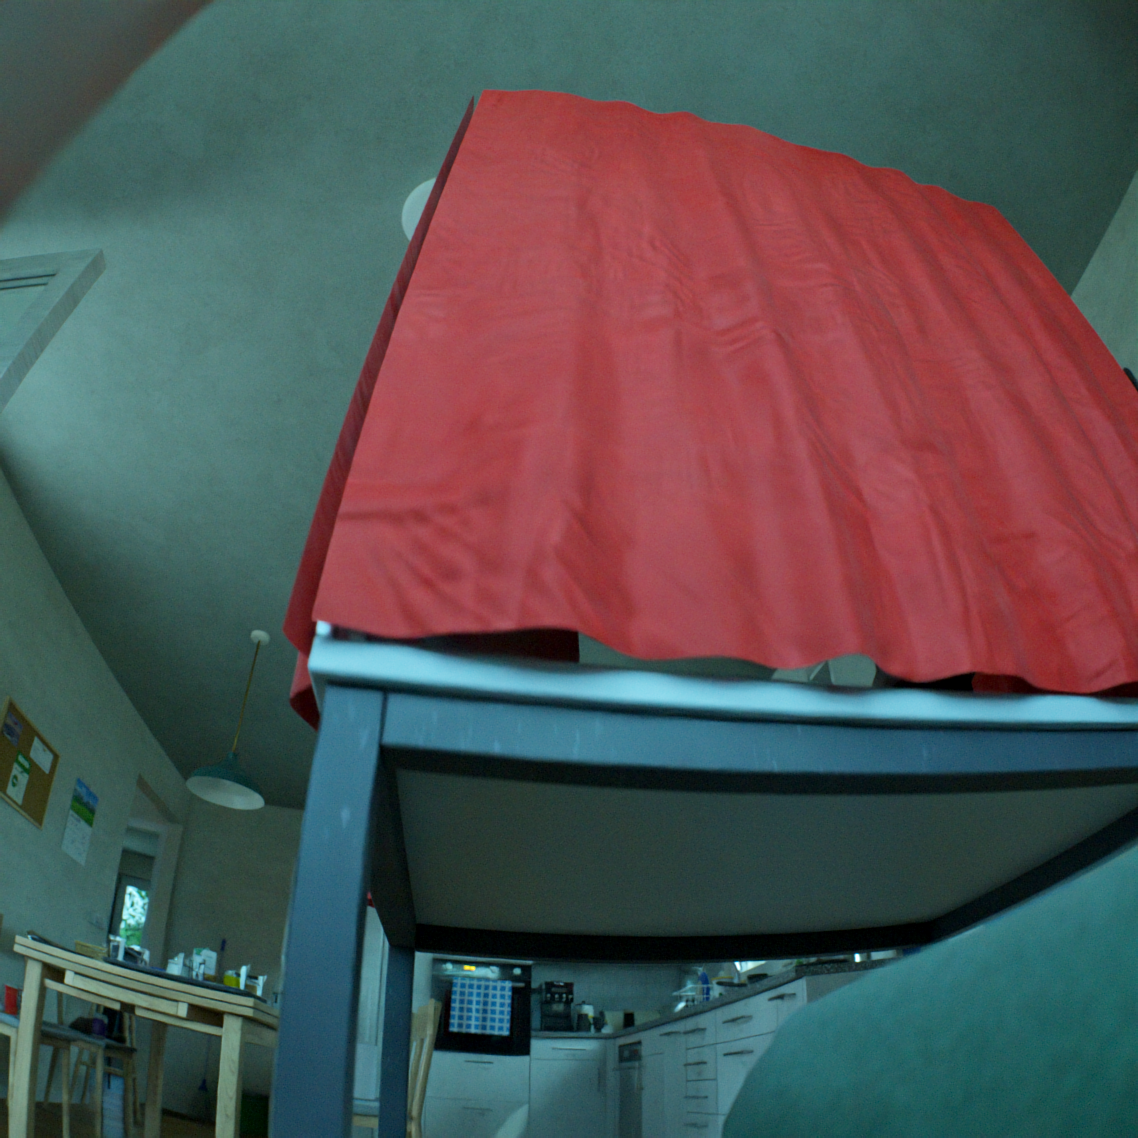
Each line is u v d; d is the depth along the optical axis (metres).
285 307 1.977
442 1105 3.667
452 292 0.619
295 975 0.317
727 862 0.686
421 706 0.416
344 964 0.326
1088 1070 0.079
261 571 2.947
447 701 0.420
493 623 0.415
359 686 0.416
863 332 0.669
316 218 1.759
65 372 2.085
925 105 1.460
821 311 0.687
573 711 0.430
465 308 0.604
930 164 1.590
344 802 0.375
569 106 0.927
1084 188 1.554
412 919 0.825
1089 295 1.756
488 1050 3.904
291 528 2.739
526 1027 4.026
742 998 2.365
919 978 0.160
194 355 2.087
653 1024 3.262
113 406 2.223
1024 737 0.468
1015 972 0.122
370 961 4.049
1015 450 0.622
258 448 2.412
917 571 0.504
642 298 0.641
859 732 0.451
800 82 1.459
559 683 0.427
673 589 0.461
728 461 0.538
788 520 0.504
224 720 4.054
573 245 0.663
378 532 0.455
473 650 0.613
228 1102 1.663
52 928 2.832
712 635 0.440
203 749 4.412
